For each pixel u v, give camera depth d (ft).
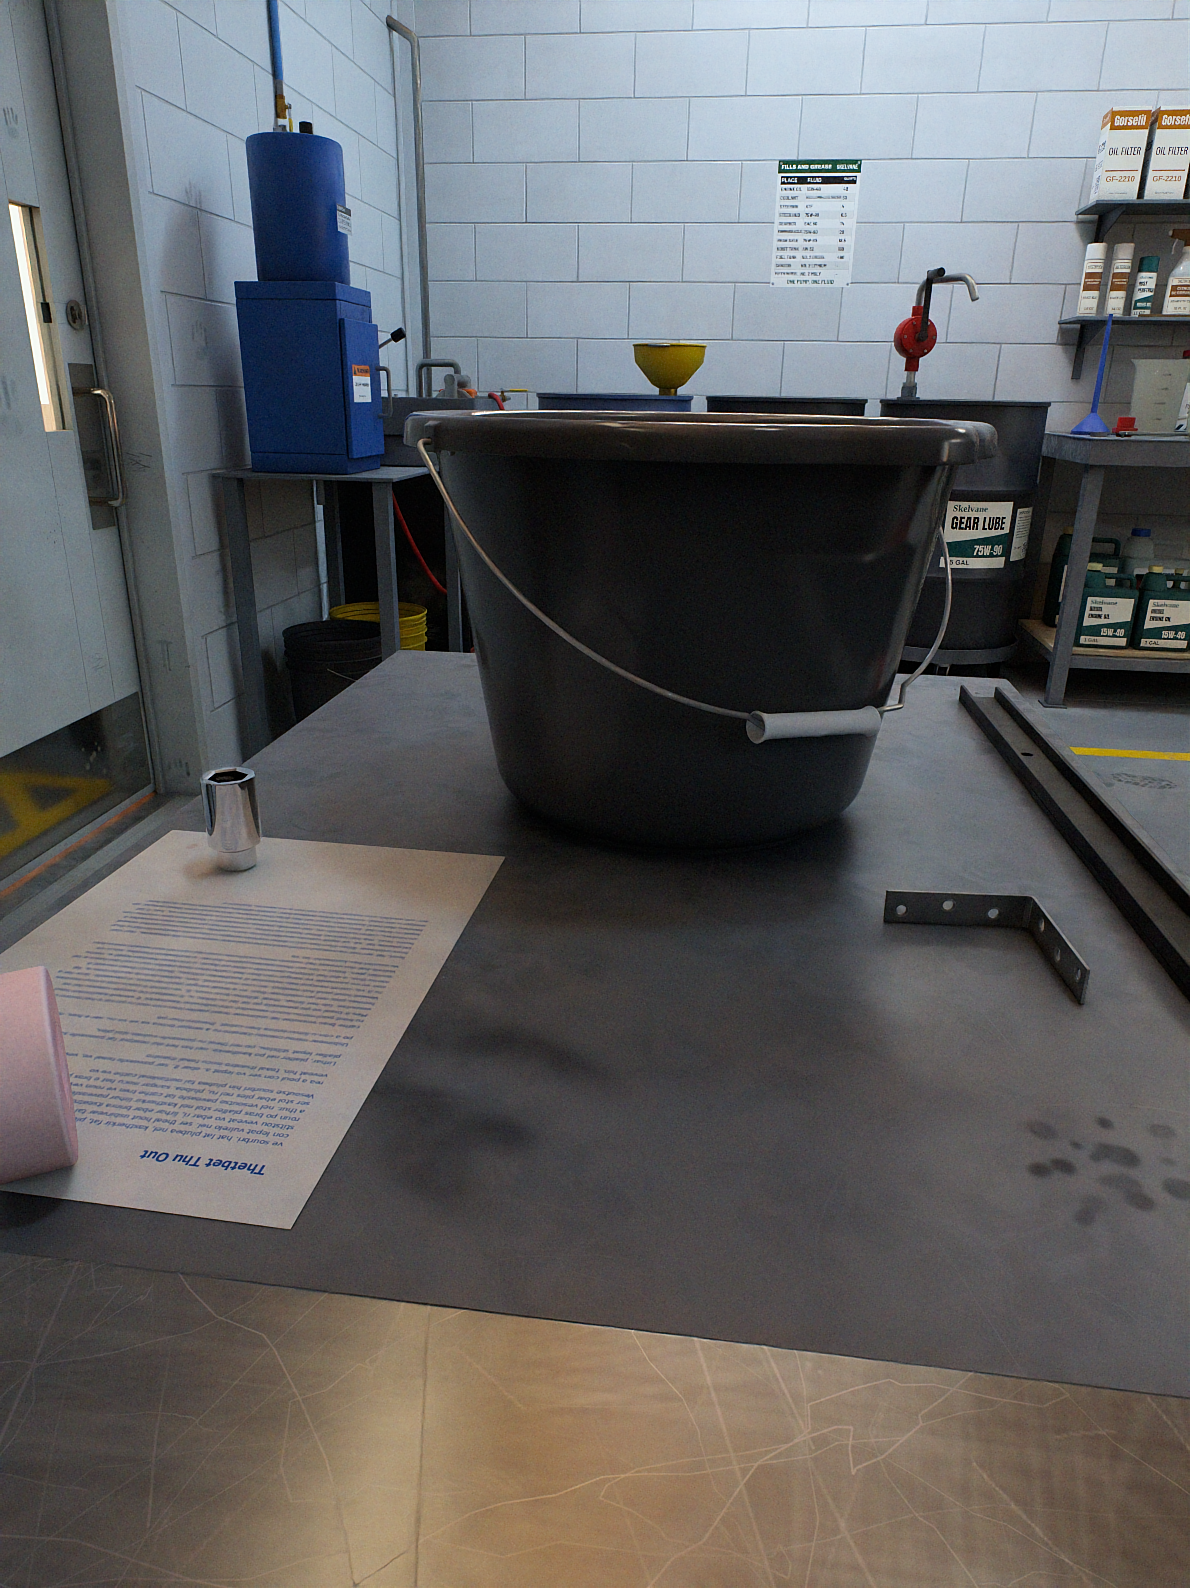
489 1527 0.327
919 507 1.746
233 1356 0.384
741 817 1.946
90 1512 0.330
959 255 12.691
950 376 13.168
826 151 12.495
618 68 12.480
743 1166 1.216
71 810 7.911
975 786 2.427
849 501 1.656
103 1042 1.421
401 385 13.636
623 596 1.744
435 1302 1.027
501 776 2.216
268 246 8.342
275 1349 0.387
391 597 8.974
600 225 13.094
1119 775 10.001
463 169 13.078
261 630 10.027
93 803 8.182
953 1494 0.340
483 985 1.577
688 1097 1.333
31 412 7.194
